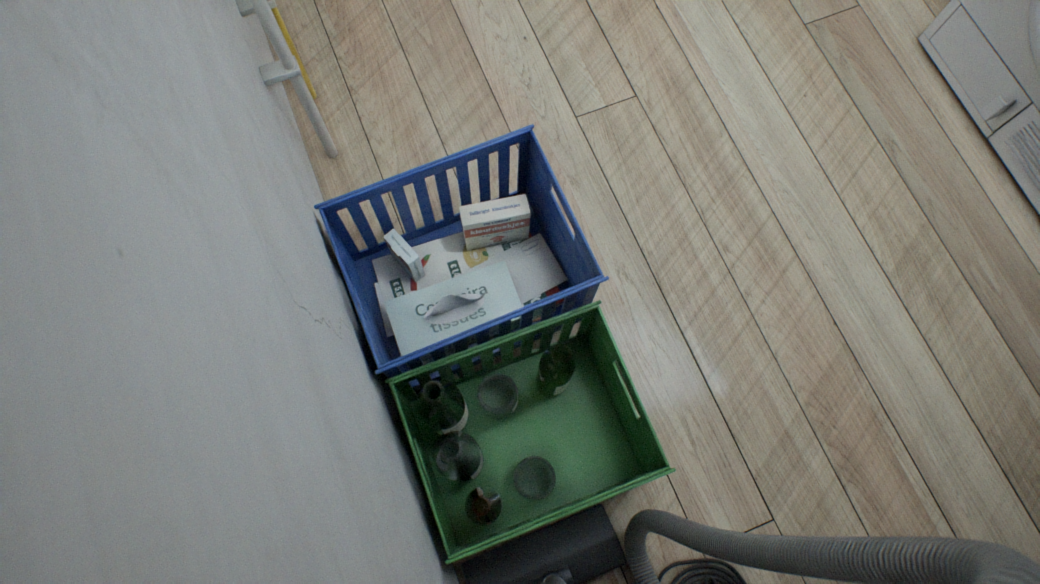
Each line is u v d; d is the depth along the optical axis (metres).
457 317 1.242
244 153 0.725
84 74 0.355
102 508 0.224
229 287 0.473
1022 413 1.305
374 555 0.607
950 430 1.295
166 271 0.364
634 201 1.430
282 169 0.975
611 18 1.567
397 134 1.474
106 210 0.317
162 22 0.578
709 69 1.529
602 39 1.551
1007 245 1.408
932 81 1.524
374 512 0.683
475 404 1.287
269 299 0.581
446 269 1.343
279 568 0.363
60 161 0.290
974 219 1.424
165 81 0.513
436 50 1.538
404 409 1.123
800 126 1.487
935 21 1.478
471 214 1.252
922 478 1.269
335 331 0.888
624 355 1.333
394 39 1.546
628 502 1.251
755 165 1.458
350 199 1.138
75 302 0.257
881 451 1.282
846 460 1.276
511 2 1.579
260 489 0.380
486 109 1.494
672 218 1.420
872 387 1.319
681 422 1.296
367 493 0.685
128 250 0.325
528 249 1.355
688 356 1.334
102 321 0.273
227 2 1.081
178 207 0.427
